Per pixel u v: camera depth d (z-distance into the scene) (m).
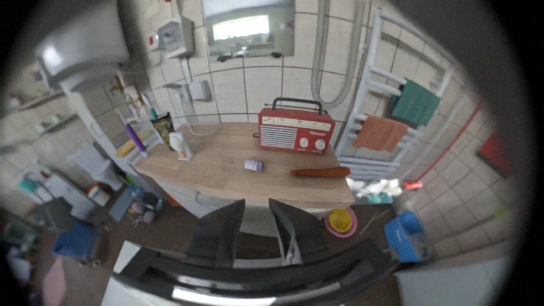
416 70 0.185
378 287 0.342
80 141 0.561
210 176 0.277
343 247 0.662
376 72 0.216
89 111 0.256
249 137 0.419
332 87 0.361
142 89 0.436
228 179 0.270
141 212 0.805
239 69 0.372
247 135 0.431
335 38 0.238
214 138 0.423
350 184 0.730
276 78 0.381
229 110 0.502
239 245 0.746
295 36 0.265
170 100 0.486
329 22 0.206
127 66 0.324
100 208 0.703
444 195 0.292
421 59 0.148
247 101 0.462
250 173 0.285
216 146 0.380
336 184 0.248
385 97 0.314
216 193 0.263
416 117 0.236
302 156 0.331
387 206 0.845
